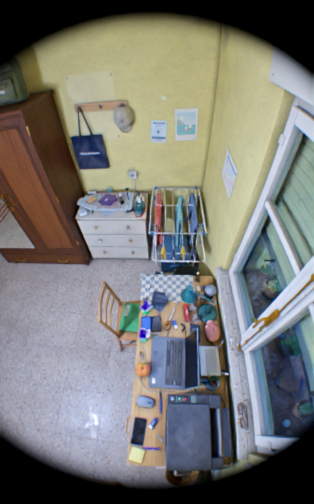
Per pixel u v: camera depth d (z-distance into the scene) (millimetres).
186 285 1728
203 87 1626
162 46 1406
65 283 2661
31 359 2065
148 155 2146
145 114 1832
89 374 1969
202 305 1588
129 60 1495
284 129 754
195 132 1932
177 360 1351
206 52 1416
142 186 2444
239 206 1187
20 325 2312
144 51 1440
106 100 1746
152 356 1376
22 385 1896
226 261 1442
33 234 2313
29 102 1405
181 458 914
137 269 2750
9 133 1420
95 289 2586
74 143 2027
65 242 2389
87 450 1547
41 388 1883
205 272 2190
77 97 1726
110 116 1856
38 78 1586
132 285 2598
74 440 1598
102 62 1508
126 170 2293
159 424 1132
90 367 2012
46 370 1995
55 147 1824
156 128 1925
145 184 2421
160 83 1625
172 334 1480
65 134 1996
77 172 2336
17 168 1657
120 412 1750
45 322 2331
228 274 1499
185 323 1526
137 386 1274
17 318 2368
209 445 945
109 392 1861
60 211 2026
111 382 1918
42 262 2748
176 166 2225
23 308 2452
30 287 2642
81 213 2244
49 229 2230
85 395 1846
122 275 2701
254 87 891
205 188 2231
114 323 2299
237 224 1222
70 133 1988
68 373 1977
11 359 2061
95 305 2448
